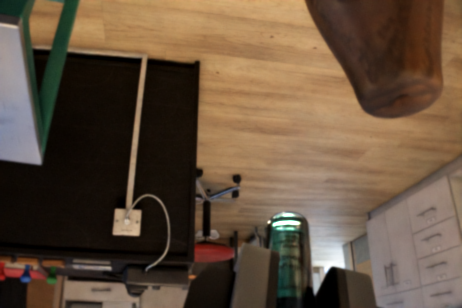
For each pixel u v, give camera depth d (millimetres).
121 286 3247
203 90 1624
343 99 1702
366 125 1915
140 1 1180
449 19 1253
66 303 3163
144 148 1262
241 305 57
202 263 3827
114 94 1325
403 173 2499
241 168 2366
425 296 2392
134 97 1335
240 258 67
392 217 2860
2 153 692
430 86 54
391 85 54
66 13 870
